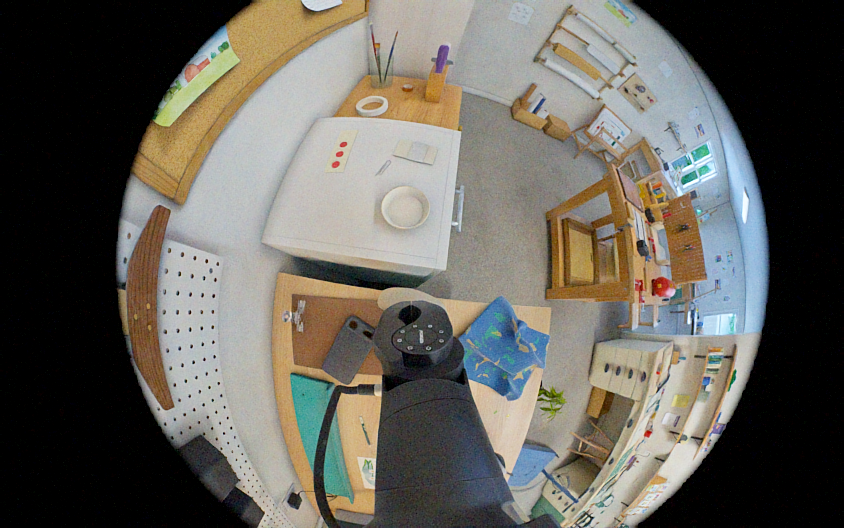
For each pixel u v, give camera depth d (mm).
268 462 159
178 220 76
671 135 959
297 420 292
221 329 173
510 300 1426
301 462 262
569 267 1341
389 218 343
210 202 134
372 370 373
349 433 330
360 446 326
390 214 345
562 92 1409
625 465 551
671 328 2223
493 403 414
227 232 187
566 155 1918
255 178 227
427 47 388
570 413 1382
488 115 1748
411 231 352
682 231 609
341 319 379
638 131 1342
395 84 488
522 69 1282
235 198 190
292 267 433
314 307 369
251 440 149
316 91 287
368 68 466
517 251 1505
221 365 154
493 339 432
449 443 60
